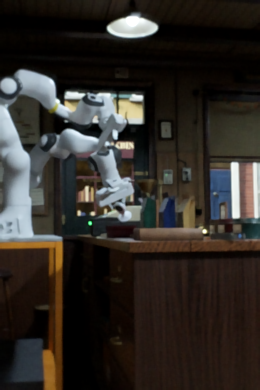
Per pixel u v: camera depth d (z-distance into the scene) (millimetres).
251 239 2026
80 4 4800
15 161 2326
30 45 5849
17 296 4567
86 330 3756
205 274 1939
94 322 3242
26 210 2415
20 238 2203
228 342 1934
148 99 6243
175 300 1912
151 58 6231
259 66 6486
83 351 3970
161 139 6225
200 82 6381
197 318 1921
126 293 2043
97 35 5219
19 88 2410
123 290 2115
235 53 6179
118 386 2237
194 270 1933
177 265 1923
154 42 5795
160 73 6303
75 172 6082
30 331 4564
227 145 6537
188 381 1898
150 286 1900
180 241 1912
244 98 6595
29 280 4595
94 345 3231
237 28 5417
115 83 6181
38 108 6011
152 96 6240
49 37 5613
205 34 5353
